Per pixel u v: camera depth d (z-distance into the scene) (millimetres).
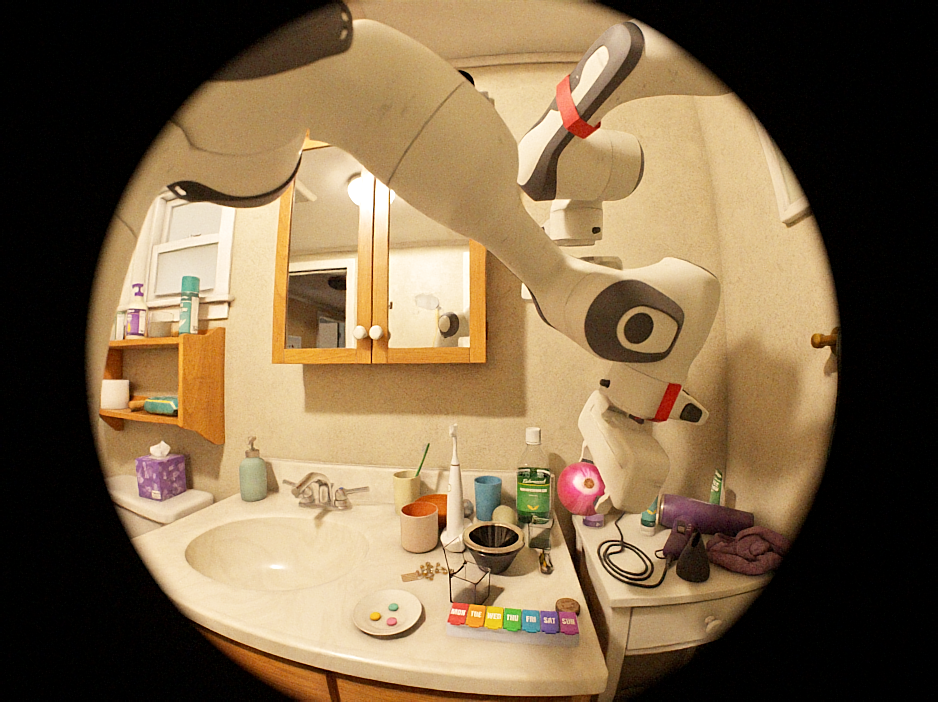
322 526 795
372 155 242
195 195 234
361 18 778
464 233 322
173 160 177
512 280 921
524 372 909
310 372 988
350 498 929
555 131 352
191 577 492
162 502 868
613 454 400
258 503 861
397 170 246
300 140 229
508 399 912
